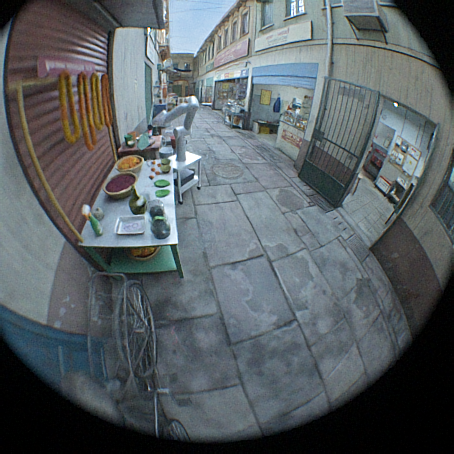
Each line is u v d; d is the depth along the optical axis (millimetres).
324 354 395
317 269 1196
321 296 929
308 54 1837
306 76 2148
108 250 1204
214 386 354
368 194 2450
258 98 4778
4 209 169
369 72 839
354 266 1101
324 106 1942
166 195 1119
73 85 639
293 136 3302
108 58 1024
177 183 1791
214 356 601
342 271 1099
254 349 633
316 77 1918
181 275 1133
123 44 1216
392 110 1683
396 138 1816
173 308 935
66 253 547
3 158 167
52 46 248
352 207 2042
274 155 3624
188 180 2027
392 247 821
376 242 1118
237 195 2217
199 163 1999
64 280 444
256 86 4485
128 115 2008
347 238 1488
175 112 1351
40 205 430
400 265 580
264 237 1606
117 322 354
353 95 1243
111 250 1248
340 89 1516
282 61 2642
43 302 217
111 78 1223
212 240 1558
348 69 1185
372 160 3486
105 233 768
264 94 4691
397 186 1987
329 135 2038
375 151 3383
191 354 608
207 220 1792
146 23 893
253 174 2751
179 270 1057
